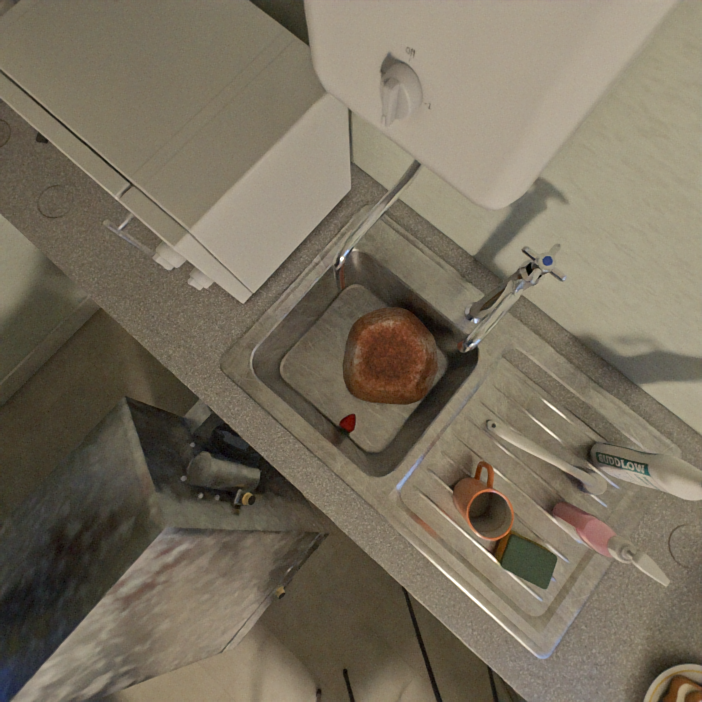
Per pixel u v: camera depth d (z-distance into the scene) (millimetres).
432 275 694
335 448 642
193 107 448
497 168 259
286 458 639
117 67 456
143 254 700
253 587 1025
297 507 1191
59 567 723
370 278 799
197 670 1384
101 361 1576
